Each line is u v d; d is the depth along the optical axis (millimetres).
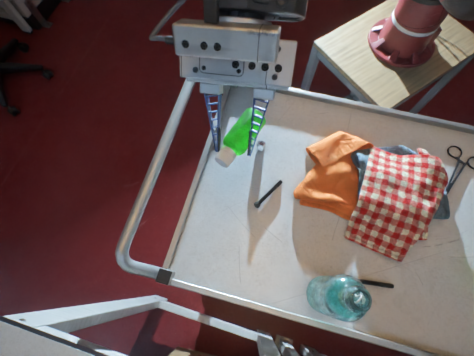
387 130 602
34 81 1705
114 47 1796
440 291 489
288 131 602
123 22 1872
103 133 1576
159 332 1226
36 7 1786
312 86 1682
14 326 428
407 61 843
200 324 1237
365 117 613
